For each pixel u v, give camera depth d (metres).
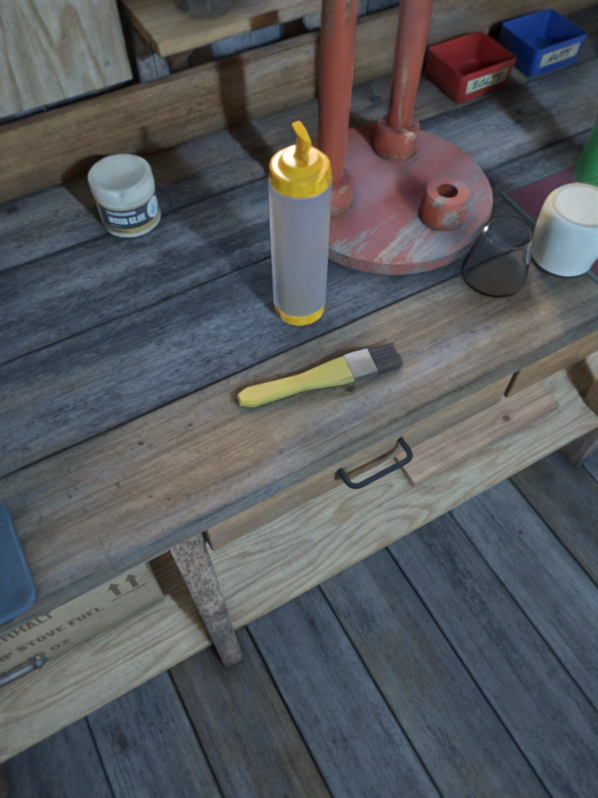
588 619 1.500
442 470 1.456
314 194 0.666
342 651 1.461
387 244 0.869
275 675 1.434
